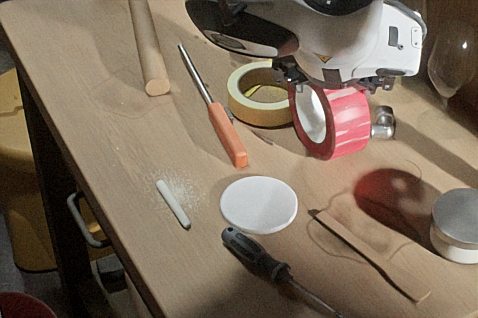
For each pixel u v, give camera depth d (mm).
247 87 1228
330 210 1054
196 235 1018
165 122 1175
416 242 1015
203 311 931
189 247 1004
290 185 1087
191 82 1243
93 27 1346
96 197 1064
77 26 1348
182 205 1056
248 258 974
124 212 1044
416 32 886
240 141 1111
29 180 1890
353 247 1004
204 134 1158
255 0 771
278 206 1048
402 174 1105
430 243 1014
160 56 1240
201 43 1317
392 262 991
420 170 1111
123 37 1326
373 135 1145
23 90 1469
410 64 876
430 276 974
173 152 1129
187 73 1260
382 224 1036
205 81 1246
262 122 1162
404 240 1017
